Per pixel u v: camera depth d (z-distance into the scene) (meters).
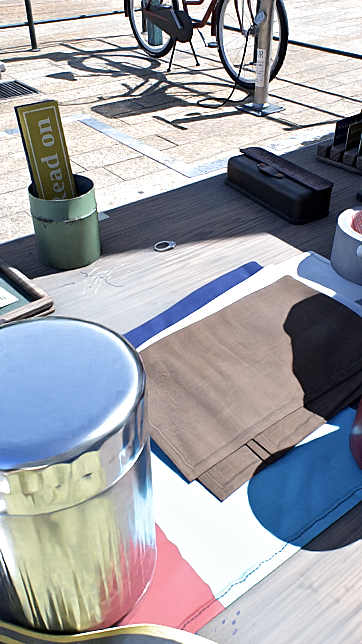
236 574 0.353
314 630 0.328
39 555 0.250
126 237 0.701
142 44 4.678
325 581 0.350
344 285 0.608
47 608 0.277
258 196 0.769
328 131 3.178
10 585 0.269
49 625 0.286
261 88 3.416
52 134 0.615
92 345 0.270
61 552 0.252
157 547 0.368
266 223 0.726
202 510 0.389
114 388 0.246
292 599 0.342
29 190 0.624
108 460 0.236
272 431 0.437
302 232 0.706
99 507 0.246
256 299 0.551
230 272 0.599
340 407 0.462
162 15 4.233
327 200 0.729
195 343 0.505
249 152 0.809
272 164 0.773
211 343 0.506
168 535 0.375
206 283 0.617
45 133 0.610
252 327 0.524
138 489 0.268
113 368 0.256
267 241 0.689
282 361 0.486
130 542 0.279
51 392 0.245
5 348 0.269
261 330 0.520
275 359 0.488
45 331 0.279
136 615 0.334
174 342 0.502
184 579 0.351
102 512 0.249
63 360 0.261
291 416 0.449
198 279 0.623
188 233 0.708
